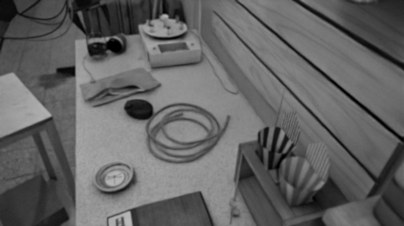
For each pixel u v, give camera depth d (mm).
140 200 745
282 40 804
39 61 2988
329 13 609
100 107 1024
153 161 844
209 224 648
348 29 570
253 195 754
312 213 582
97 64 1244
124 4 1993
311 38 674
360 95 568
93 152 864
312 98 705
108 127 948
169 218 655
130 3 2004
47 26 3624
